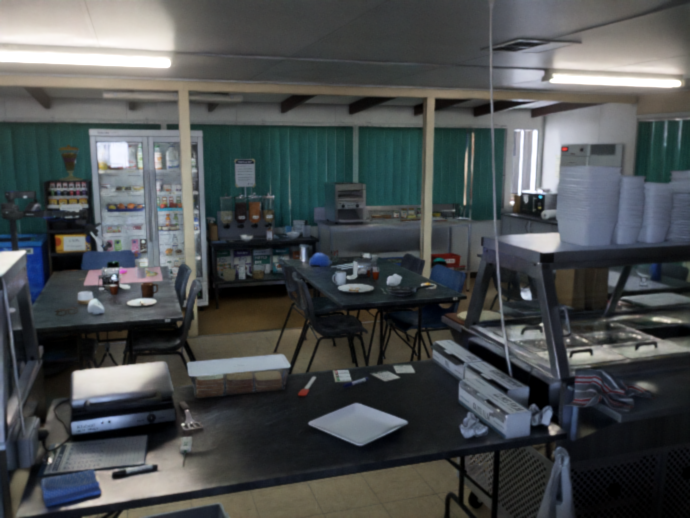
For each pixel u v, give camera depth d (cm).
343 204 745.0
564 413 243.1
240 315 686.3
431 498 329.4
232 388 268.6
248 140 755.8
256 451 218.6
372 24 316.7
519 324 316.5
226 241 711.4
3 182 682.3
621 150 735.8
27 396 223.0
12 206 482.6
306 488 338.7
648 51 402.2
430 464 364.7
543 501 235.0
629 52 406.6
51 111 693.6
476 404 246.8
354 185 748.1
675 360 258.1
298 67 487.4
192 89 569.9
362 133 795.7
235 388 268.8
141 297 441.5
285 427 237.3
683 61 448.1
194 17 300.4
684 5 271.2
